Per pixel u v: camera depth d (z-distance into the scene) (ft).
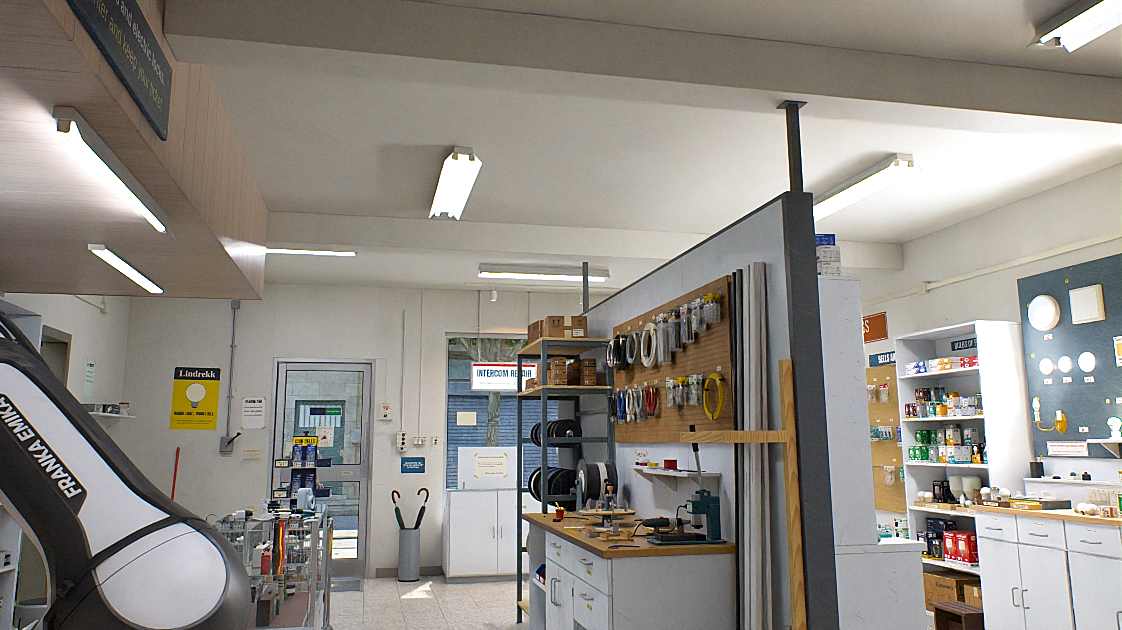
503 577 25.741
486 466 26.292
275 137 14.277
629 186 17.159
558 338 18.083
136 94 8.025
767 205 11.400
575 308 29.513
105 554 1.409
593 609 11.893
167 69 9.162
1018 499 16.265
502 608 21.521
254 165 15.711
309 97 12.632
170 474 25.680
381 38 9.709
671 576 11.451
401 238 19.334
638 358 16.011
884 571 10.650
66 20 6.344
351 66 9.994
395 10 9.807
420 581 25.767
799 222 10.868
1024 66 11.735
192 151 10.846
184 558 1.466
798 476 10.350
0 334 1.825
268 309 27.167
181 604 1.413
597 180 16.750
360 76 10.269
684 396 13.623
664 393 14.901
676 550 11.495
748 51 10.795
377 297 28.022
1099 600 13.934
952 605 17.590
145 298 26.385
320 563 16.982
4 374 1.613
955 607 17.361
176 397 26.089
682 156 15.365
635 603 11.277
